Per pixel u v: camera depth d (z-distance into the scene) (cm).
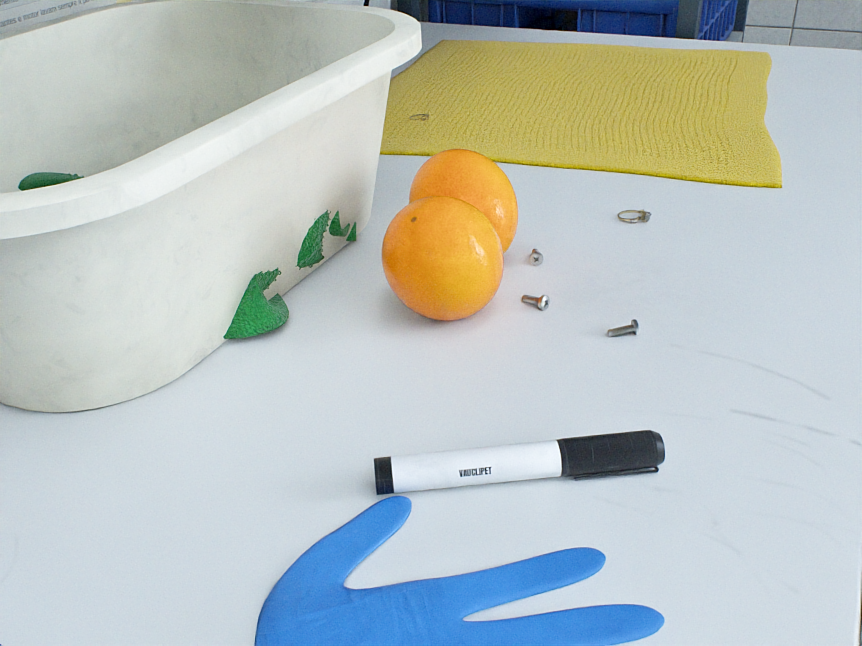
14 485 41.0
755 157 71.2
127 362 44.4
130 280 41.5
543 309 52.4
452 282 47.6
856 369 46.0
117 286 41.1
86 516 39.0
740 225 61.3
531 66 97.7
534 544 36.4
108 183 36.2
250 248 49.6
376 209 66.4
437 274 47.3
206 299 47.3
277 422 44.3
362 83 51.1
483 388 46.0
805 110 81.6
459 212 47.9
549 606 33.6
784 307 51.7
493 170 54.5
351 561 35.6
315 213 55.2
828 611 32.8
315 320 52.7
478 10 123.4
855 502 37.7
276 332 51.8
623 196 66.5
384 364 48.4
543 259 57.3
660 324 50.7
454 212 47.8
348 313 53.3
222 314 49.3
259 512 38.7
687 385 45.5
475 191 53.2
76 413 45.7
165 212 41.5
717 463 40.2
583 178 69.9
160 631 33.4
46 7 70.6
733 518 37.2
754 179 67.4
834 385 44.9
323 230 56.4
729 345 48.5
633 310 52.1
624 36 108.3
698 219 62.5
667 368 46.8
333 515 38.4
